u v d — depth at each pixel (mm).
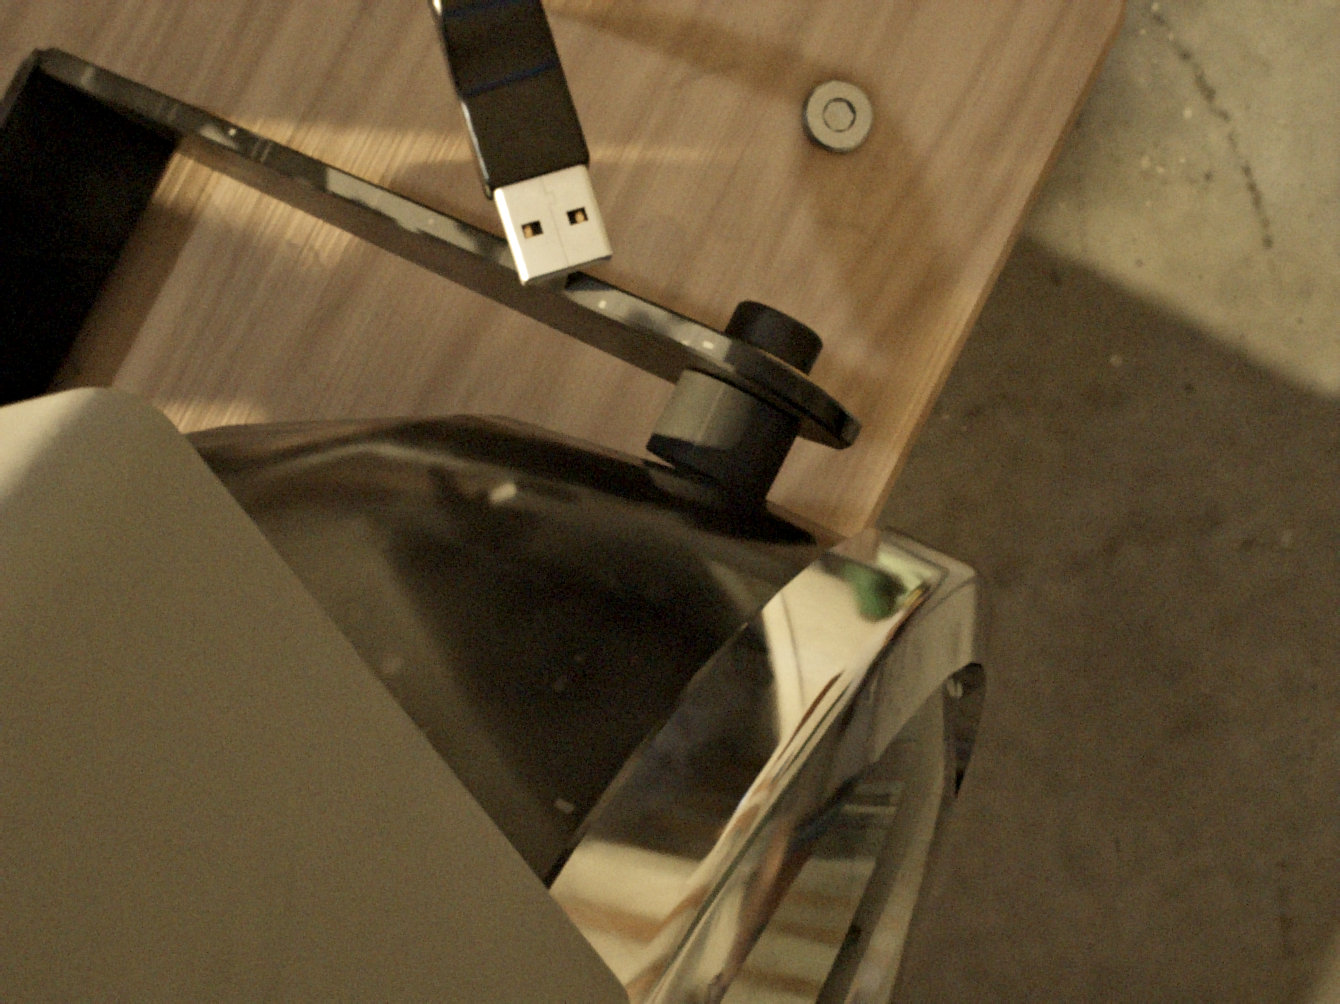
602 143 302
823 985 290
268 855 82
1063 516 1145
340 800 91
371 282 297
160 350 292
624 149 302
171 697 79
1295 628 1167
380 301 297
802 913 274
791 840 158
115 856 71
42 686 71
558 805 157
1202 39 1155
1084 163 1145
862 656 169
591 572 178
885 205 308
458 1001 94
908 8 309
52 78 266
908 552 195
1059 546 1145
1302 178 1165
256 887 79
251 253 294
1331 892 1172
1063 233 1144
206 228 293
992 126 311
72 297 279
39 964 64
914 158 309
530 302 244
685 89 303
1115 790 1151
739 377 214
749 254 305
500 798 157
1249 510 1162
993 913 1141
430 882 97
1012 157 311
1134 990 1154
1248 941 1164
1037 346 1142
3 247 269
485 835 107
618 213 302
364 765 95
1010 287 1139
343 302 296
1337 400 1170
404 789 99
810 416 218
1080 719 1148
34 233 272
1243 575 1162
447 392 298
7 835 65
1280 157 1163
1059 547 1145
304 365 295
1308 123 1165
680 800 153
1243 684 1162
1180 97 1153
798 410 216
